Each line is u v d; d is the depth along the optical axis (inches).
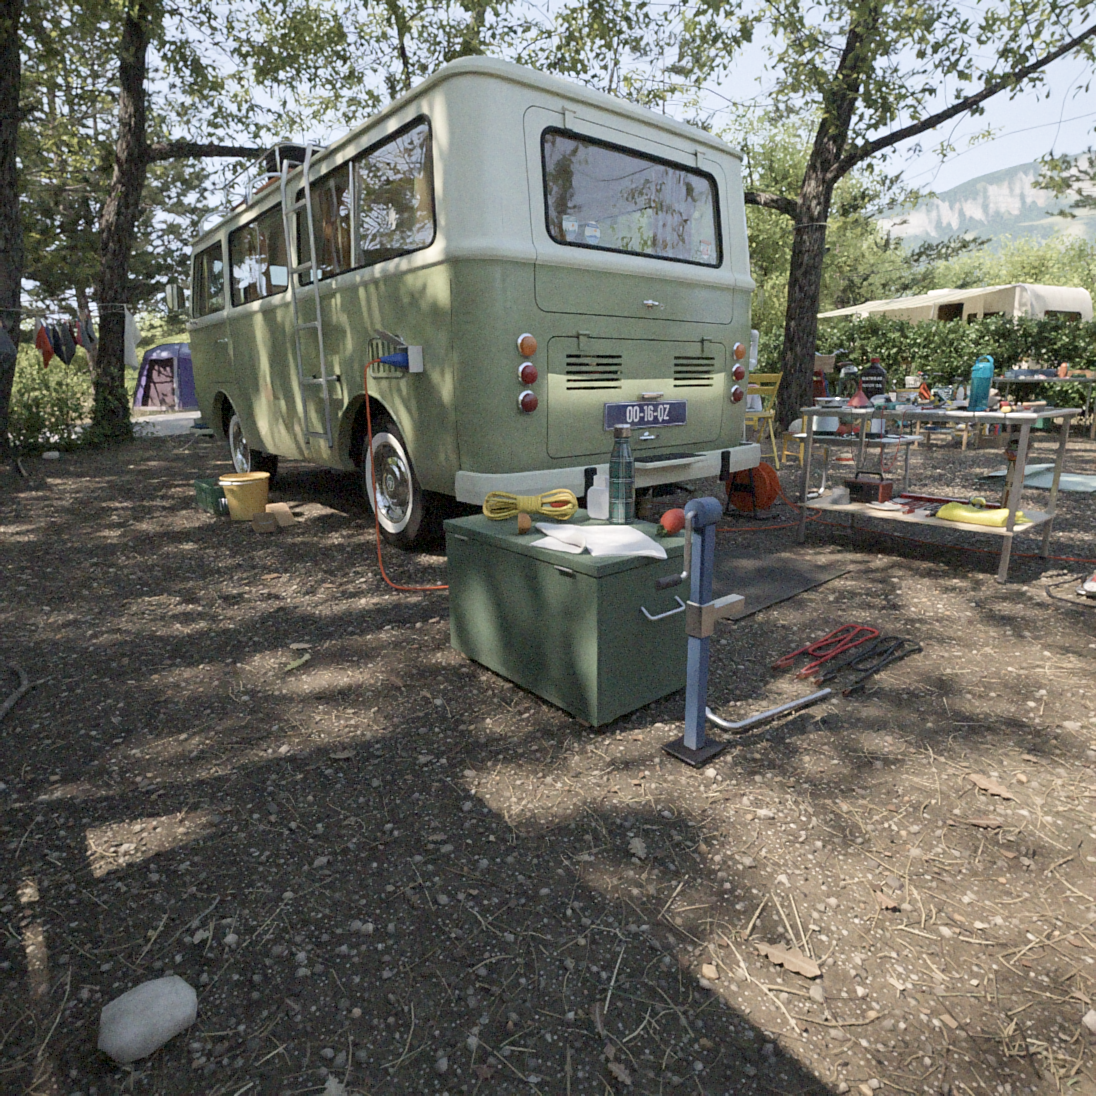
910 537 129.87
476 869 43.59
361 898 41.26
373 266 108.37
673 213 119.09
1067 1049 31.53
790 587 99.28
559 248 95.59
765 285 623.90
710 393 122.51
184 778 54.08
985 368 100.99
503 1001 34.18
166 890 42.11
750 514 154.94
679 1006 33.75
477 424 94.70
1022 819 47.83
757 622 86.79
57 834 47.52
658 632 62.27
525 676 66.35
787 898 40.84
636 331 107.28
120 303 345.02
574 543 60.17
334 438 132.39
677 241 122.09
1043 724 60.19
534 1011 33.76
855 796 50.66
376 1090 30.09
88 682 70.84
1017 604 92.43
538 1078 30.50
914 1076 30.43
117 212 340.65
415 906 40.41
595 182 145.21
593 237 100.30
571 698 61.12
